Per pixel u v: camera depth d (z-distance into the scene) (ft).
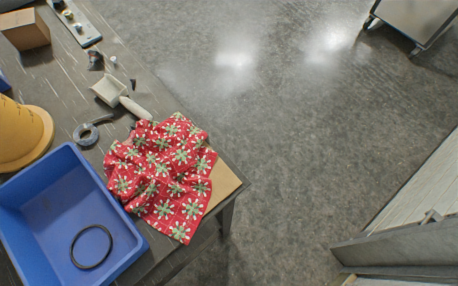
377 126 5.686
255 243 4.603
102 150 1.998
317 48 6.706
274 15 7.251
